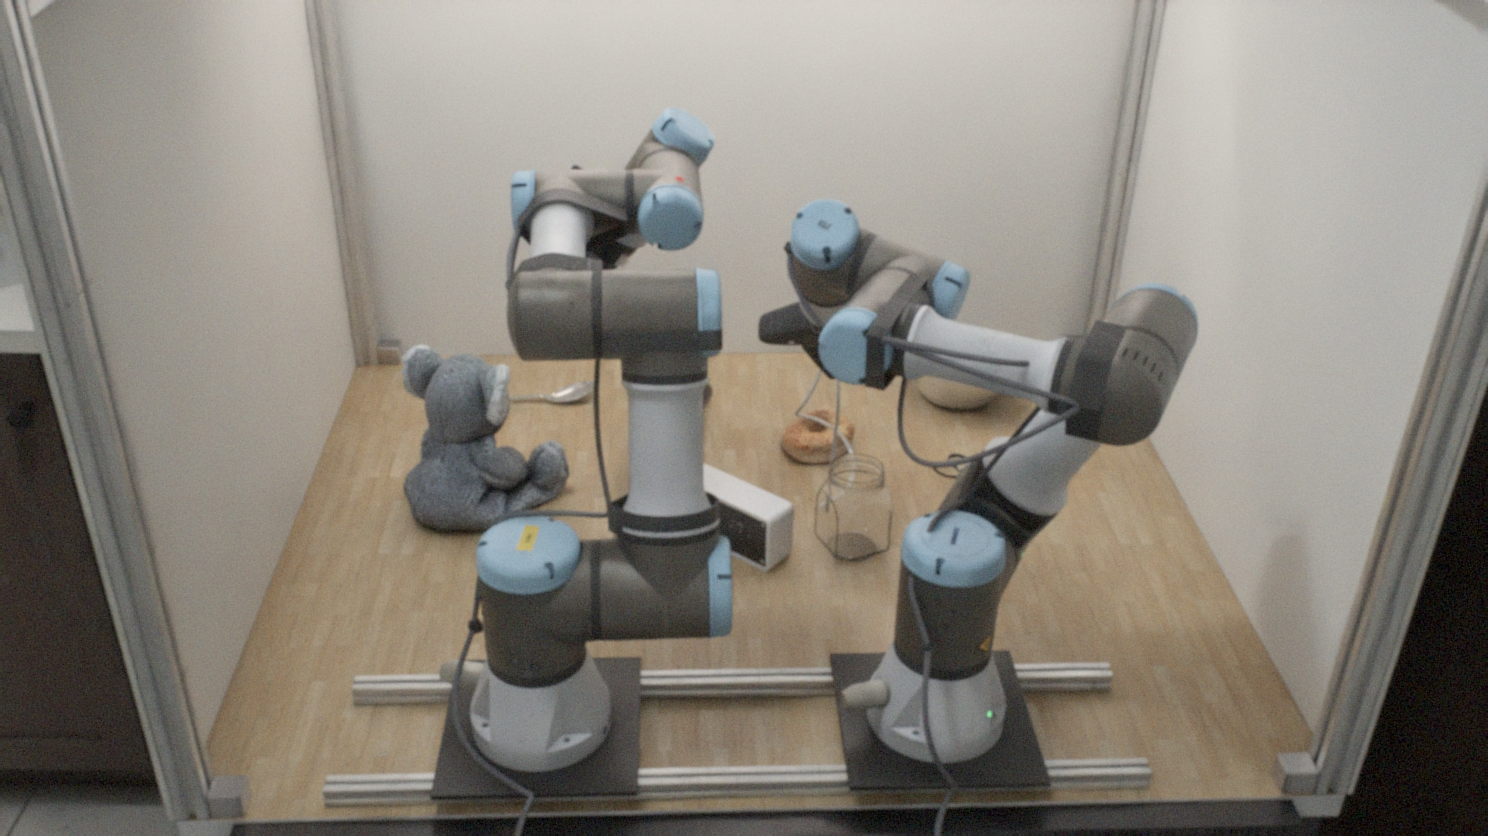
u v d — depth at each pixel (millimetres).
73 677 2016
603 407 1860
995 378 1102
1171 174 1723
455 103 1792
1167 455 1746
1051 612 1505
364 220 1868
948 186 1881
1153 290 1194
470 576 1542
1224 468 1564
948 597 1202
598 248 1460
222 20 1384
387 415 1833
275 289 1558
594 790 1238
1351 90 1262
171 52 1243
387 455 1750
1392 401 1194
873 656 1399
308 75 1706
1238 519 1526
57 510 1858
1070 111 1835
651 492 1191
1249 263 1490
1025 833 1247
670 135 1386
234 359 1412
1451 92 1099
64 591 1927
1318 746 1277
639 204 1331
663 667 1419
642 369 1163
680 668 1418
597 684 1281
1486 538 1474
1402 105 1173
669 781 1257
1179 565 1581
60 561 1900
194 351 1295
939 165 1865
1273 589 1438
